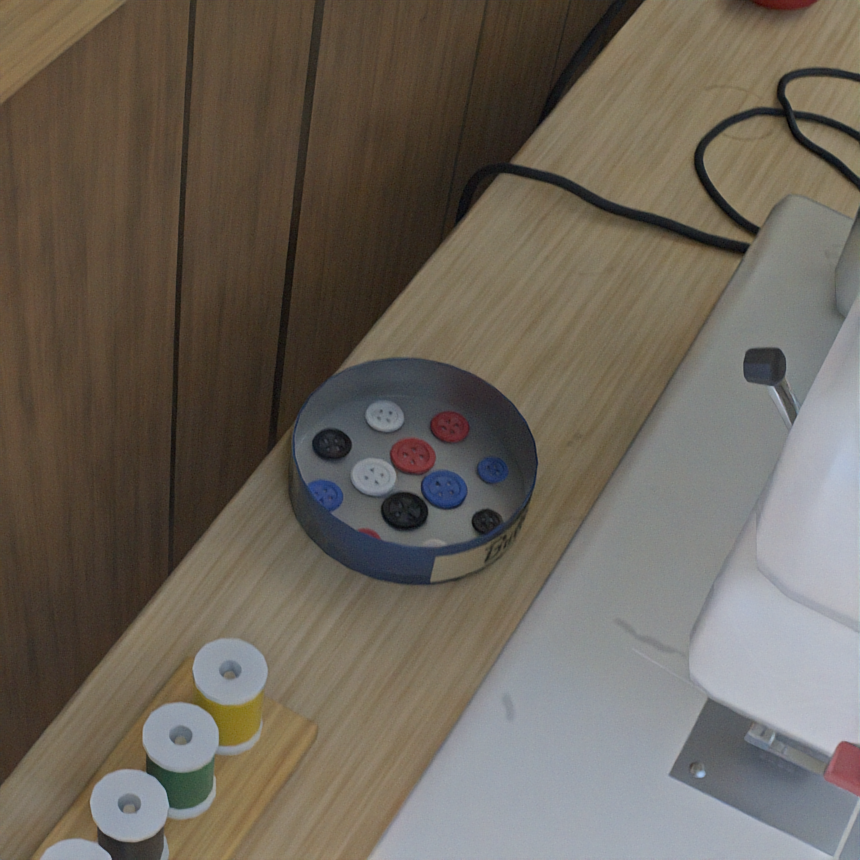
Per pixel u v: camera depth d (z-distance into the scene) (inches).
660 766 24.41
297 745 26.67
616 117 38.88
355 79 31.80
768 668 19.97
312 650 28.44
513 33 39.88
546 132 38.16
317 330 36.73
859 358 18.09
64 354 25.77
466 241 35.45
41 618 29.62
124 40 22.87
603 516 27.44
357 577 29.55
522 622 26.14
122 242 25.86
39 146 22.11
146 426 30.22
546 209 36.44
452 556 28.99
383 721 27.72
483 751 24.22
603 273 35.37
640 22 41.57
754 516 20.88
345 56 30.77
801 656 19.63
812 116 39.75
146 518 32.31
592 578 26.51
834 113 40.26
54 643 30.73
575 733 24.62
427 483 30.77
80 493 28.79
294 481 29.78
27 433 25.80
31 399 25.40
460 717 24.97
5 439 25.17
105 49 22.50
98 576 31.32
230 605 28.81
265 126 28.91
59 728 26.77
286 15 27.49
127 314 27.27
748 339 30.45
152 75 24.16
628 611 26.18
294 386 37.05
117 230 25.51
